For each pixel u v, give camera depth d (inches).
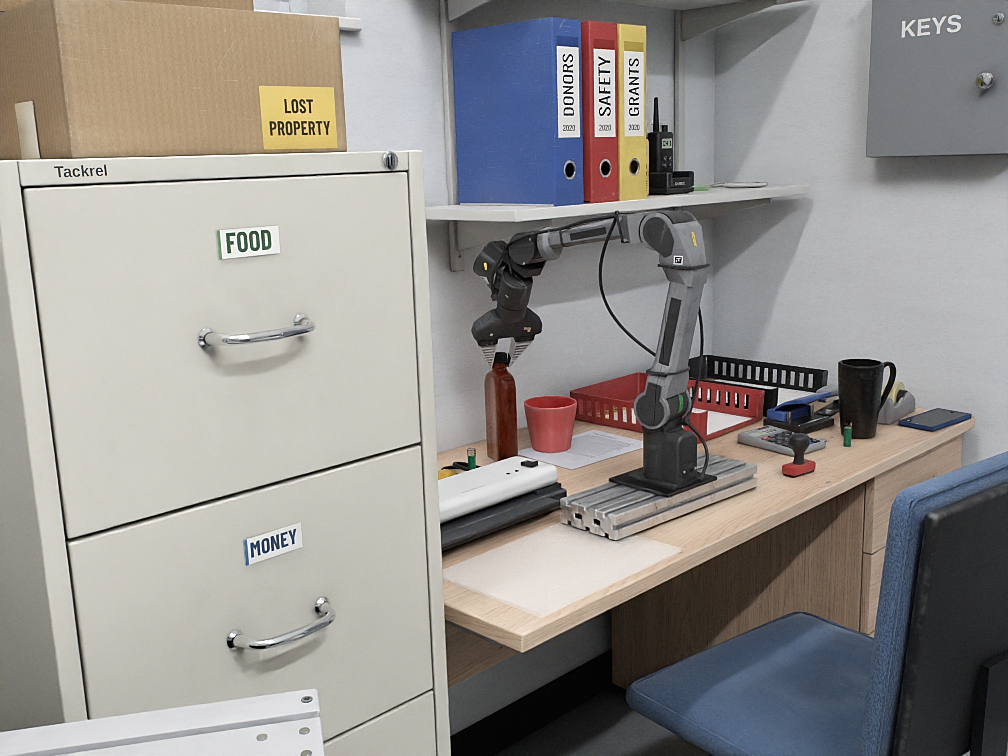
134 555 39.53
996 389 88.97
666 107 98.26
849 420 82.80
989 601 54.53
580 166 74.00
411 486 48.94
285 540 44.23
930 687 52.78
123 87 38.20
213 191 39.91
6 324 35.70
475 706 90.13
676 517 66.71
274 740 33.35
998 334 88.08
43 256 35.77
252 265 41.50
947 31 83.38
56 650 37.87
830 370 99.62
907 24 85.49
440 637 51.55
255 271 41.63
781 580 85.80
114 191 37.21
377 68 74.40
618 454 80.79
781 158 99.48
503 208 72.54
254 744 33.16
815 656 70.56
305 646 45.76
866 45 91.86
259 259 41.69
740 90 101.34
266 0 72.40
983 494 51.89
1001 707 56.97
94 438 37.85
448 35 77.78
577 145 73.50
